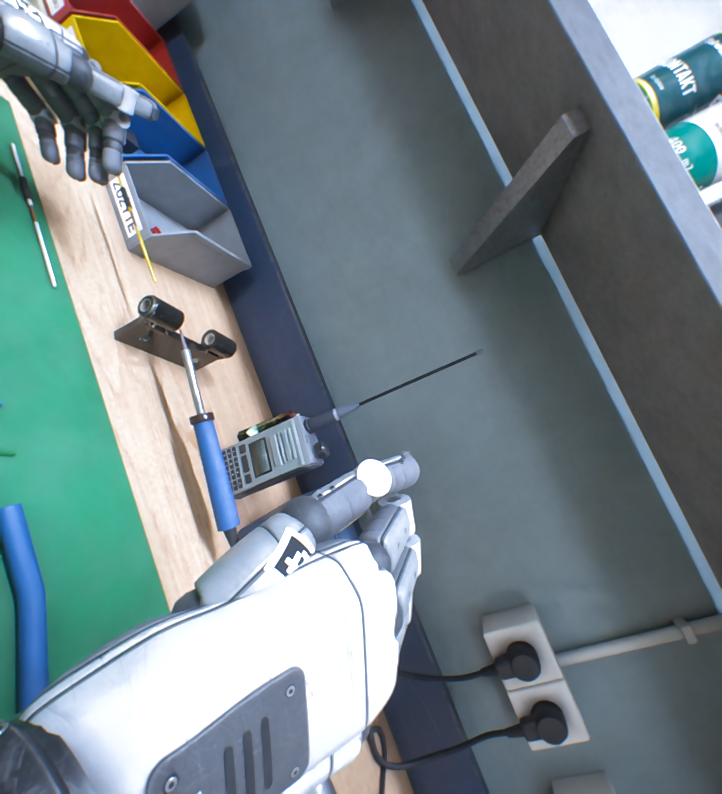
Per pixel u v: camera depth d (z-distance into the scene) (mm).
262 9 685
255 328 629
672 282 310
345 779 425
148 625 103
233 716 93
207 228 612
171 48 690
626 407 519
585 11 301
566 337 541
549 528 539
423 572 582
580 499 530
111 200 464
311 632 111
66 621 244
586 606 524
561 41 313
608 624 517
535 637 497
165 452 381
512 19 369
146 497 339
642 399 452
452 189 588
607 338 473
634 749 504
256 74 684
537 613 540
